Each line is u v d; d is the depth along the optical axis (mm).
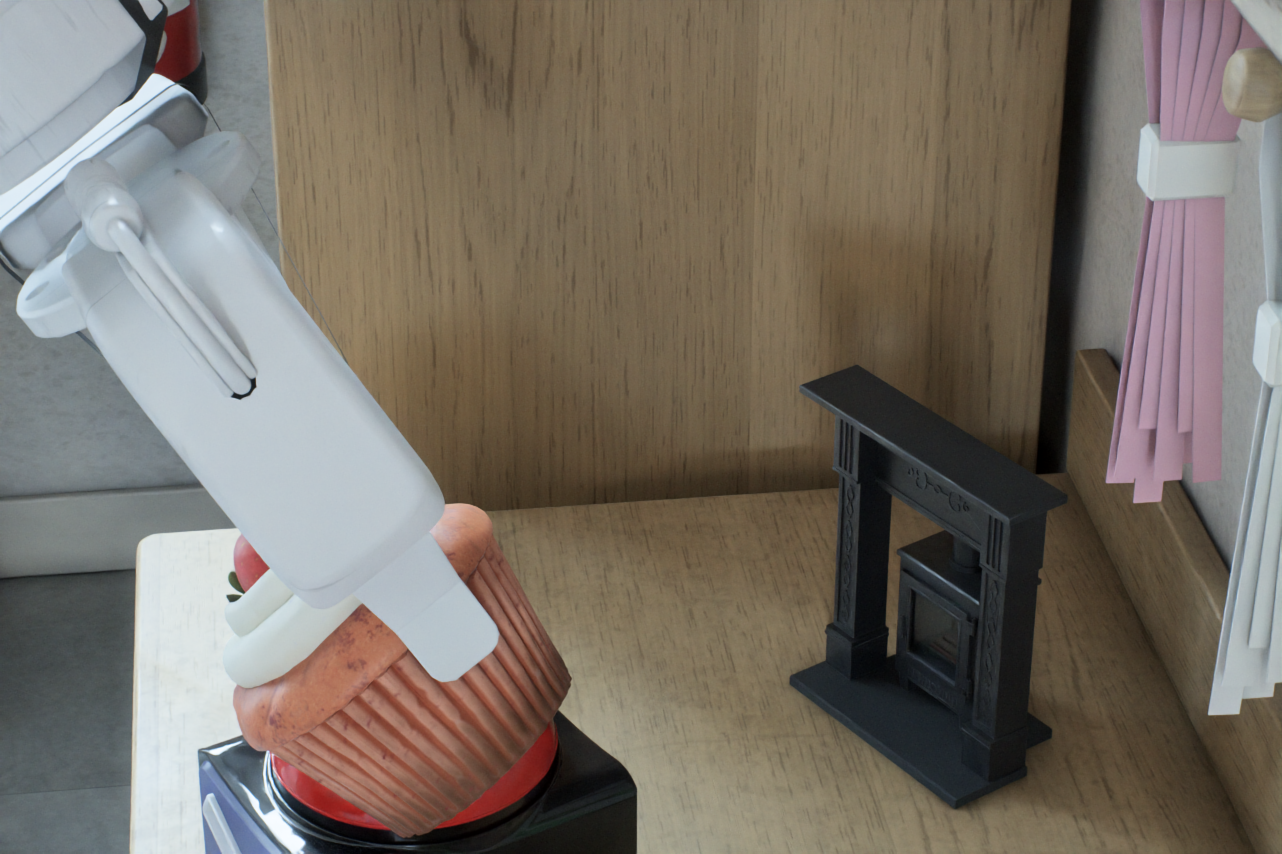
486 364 1331
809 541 1286
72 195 605
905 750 1150
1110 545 1271
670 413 1355
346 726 683
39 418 2865
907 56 1286
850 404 1130
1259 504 910
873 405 1129
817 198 1313
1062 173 1373
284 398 588
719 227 1313
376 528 598
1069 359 1381
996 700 1117
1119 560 1259
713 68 1277
